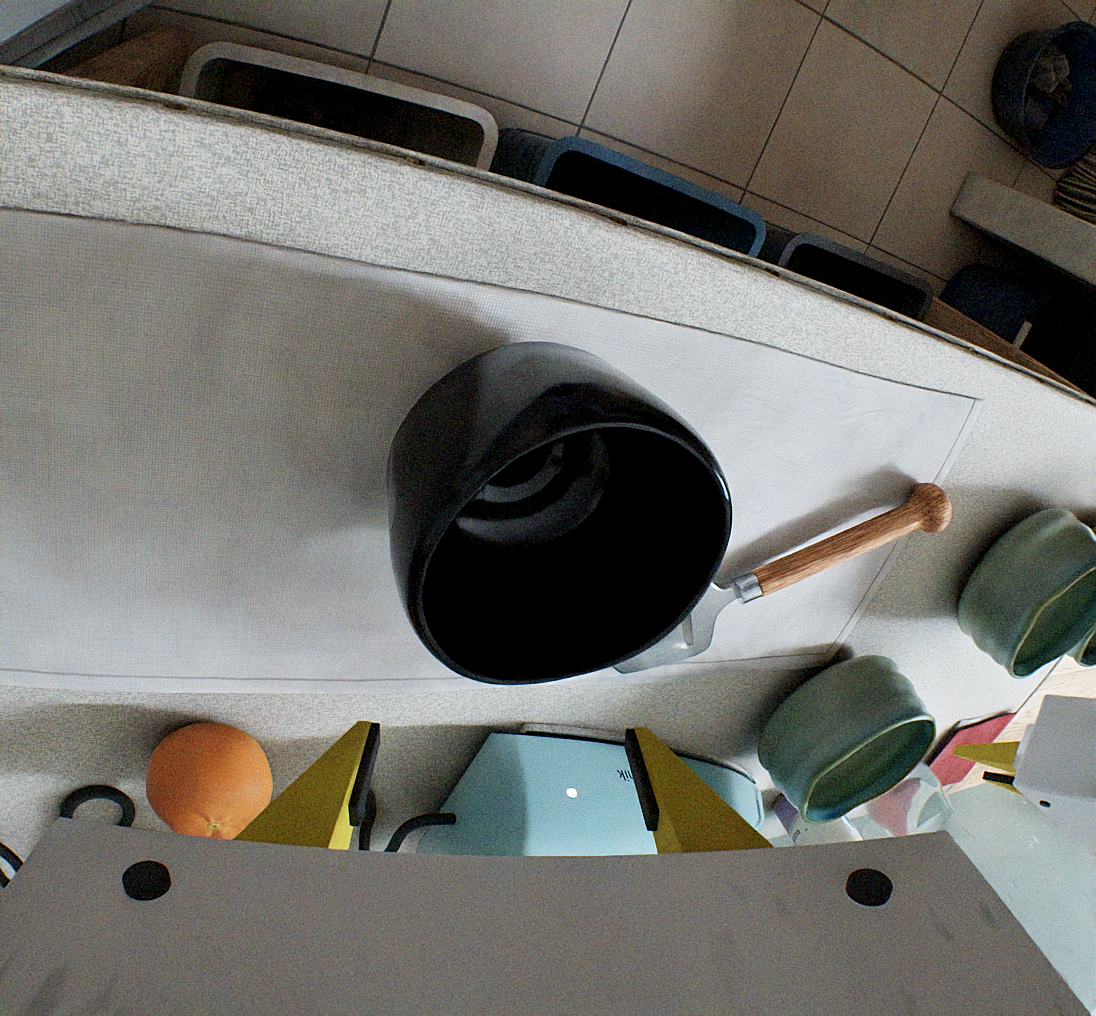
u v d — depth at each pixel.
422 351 0.292
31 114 0.194
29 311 0.226
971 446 0.462
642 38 1.083
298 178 0.240
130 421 0.262
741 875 0.094
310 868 0.090
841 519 0.448
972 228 1.539
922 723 0.528
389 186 0.254
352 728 0.166
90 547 0.283
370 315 0.276
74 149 0.206
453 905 0.086
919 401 0.416
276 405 0.282
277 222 0.246
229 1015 0.065
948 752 0.754
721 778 0.542
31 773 0.338
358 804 0.140
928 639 0.591
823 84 1.227
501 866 0.094
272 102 0.905
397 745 0.423
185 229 0.235
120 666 0.320
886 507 0.459
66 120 0.200
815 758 0.487
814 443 0.402
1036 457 0.502
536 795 0.411
